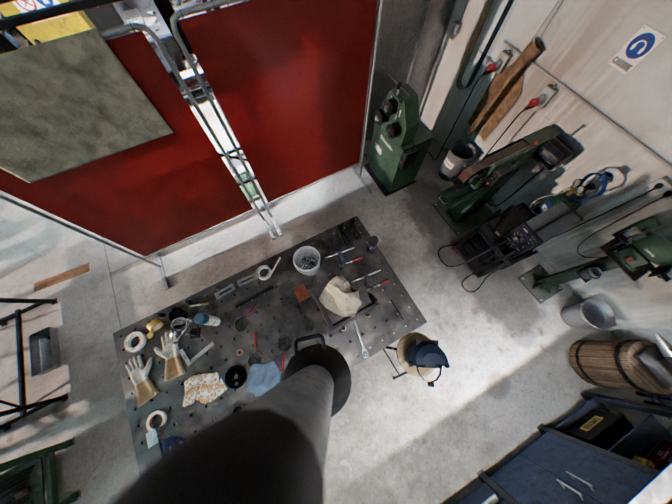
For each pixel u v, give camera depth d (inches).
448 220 113.14
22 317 98.05
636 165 67.85
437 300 99.82
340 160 104.00
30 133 47.72
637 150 66.37
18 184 55.09
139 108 52.98
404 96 80.48
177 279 103.66
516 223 85.78
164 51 48.00
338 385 34.43
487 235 83.22
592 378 84.87
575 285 98.89
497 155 75.49
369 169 123.98
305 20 55.49
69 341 94.57
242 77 59.00
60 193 60.96
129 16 110.55
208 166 75.09
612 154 71.21
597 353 82.28
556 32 70.02
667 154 62.02
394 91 81.41
